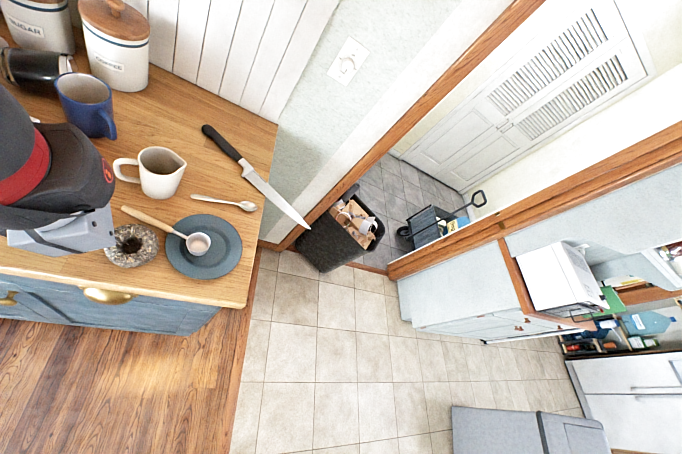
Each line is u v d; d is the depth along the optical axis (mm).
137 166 550
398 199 2759
